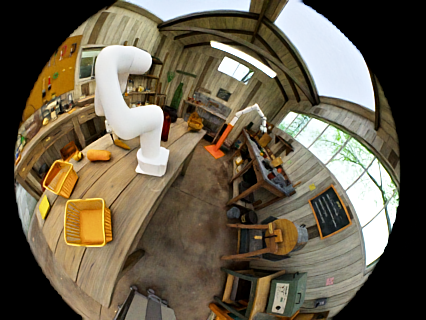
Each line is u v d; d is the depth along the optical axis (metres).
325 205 0.419
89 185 0.178
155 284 0.381
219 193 1.539
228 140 2.593
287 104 1.521
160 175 0.375
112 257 0.107
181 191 1.251
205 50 1.145
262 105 1.917
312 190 0.645
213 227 1.096
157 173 0.362
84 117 0.334
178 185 1.291
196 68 1.576
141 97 1.434
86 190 0.161
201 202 1.278
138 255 0.409
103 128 0.963
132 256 0.338
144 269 0.451
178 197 1.172
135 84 1.040
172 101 2.260
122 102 0.107
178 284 0.469
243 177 1.857
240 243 0.797
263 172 0.906
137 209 0.249
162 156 0.361
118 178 0.271
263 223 0.744
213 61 1.374
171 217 0.960
